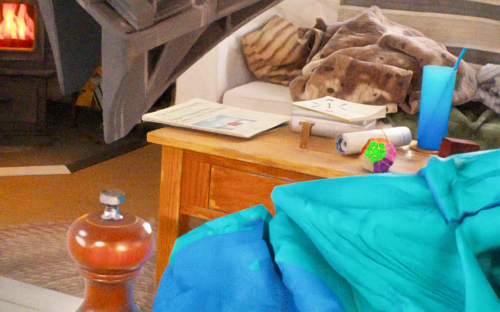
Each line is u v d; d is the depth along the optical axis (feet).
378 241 2.192
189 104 8.624
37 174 12.172
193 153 7.673
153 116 8.045
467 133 9.878
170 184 7.812
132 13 1.350
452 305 2.179
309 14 12.468
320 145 7.745
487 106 11.102
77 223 1.915
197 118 8.135
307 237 2.370
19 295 2.374
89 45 1.625
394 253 2.211
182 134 7.764
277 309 2.394
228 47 11.276
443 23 11.762
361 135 7.463
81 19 1.580
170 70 1.556
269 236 2.477
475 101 10.772
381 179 2.303
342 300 2.284
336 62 10.337
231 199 7.588
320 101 8.310
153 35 1.377
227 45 11.244
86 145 13.524
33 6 14.667
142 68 1.505
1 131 13.794
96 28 1.613
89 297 1.943
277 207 2.407
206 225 2.527
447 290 2.197
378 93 10.151
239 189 7.536
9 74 13.303
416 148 7.807
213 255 2.458
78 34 1.595
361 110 8.025
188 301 2.465
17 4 14.616
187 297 2.471
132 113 1.571
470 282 2.073
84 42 1.614
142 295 8.601
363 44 10.853
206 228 2.522
